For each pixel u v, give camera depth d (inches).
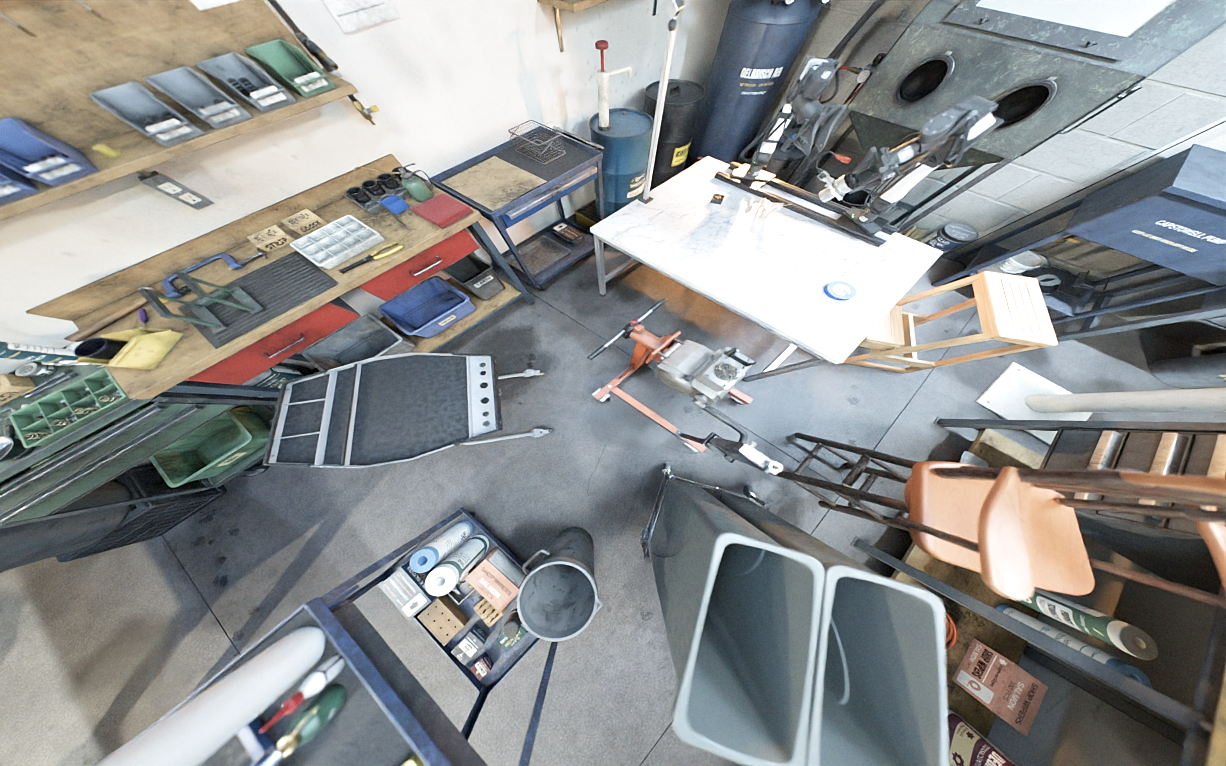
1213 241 45.34
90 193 28.83
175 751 16.39
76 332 32.13
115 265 33.48
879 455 42.05
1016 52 40.34
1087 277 69.86
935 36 43.06
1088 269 68.58
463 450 60.08
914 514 30.46
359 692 23.49
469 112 45.69
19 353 29.53
